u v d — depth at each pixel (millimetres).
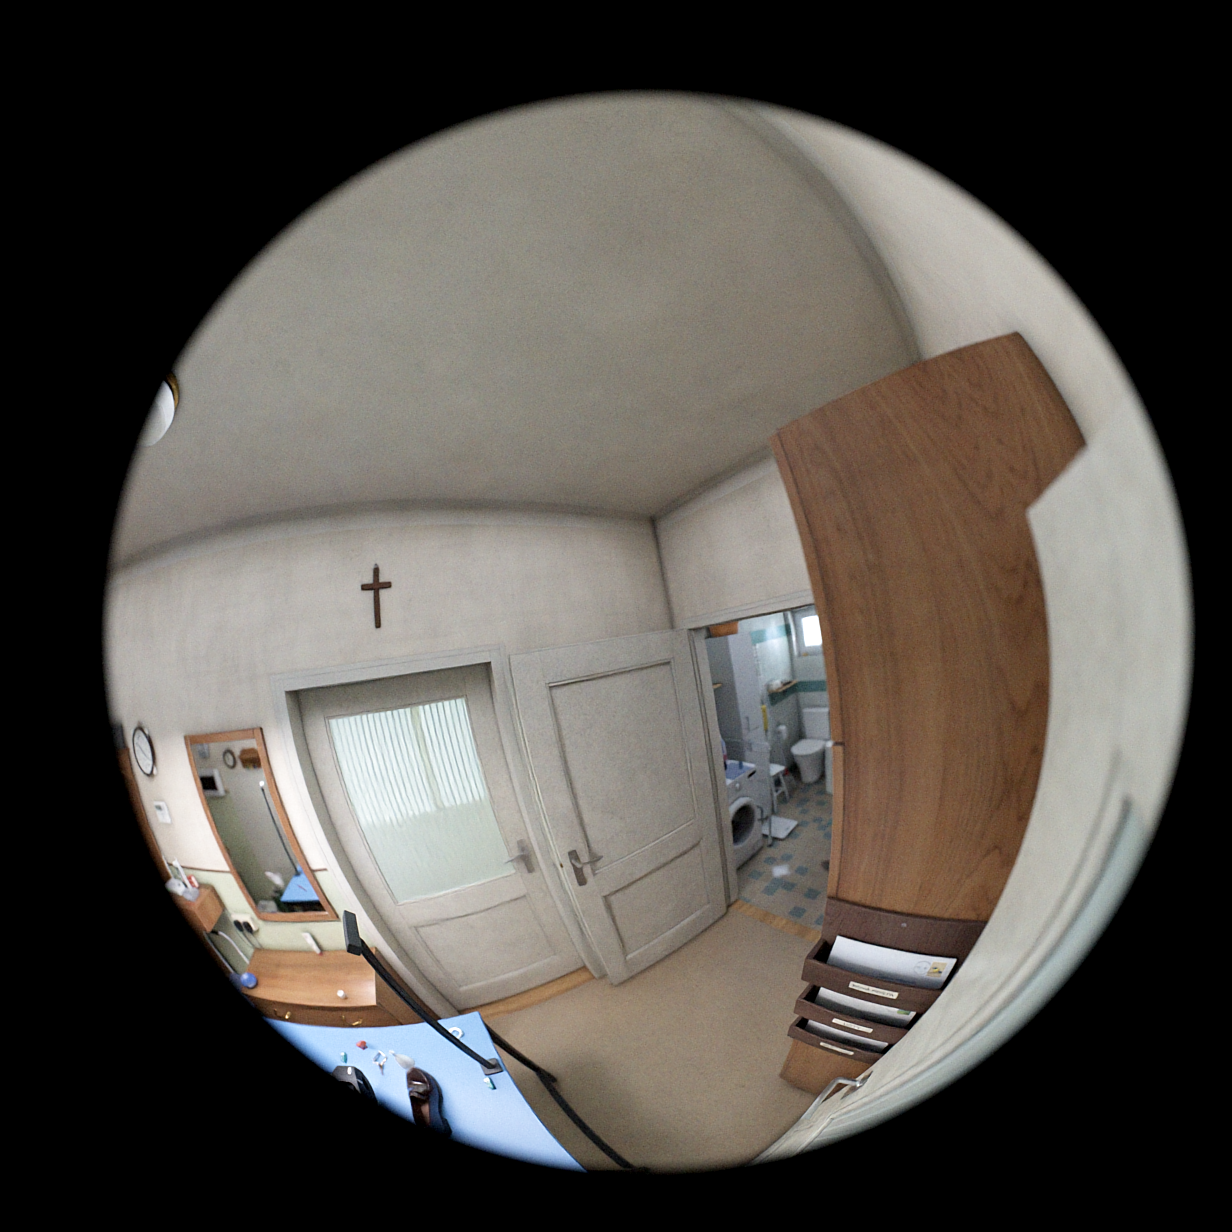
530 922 1166
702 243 302
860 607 315
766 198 163
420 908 859
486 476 1060
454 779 1148
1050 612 101
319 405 388
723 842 1699
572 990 1023
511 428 834
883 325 446
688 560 1679
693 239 292
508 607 1284
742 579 1425
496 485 1146
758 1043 540
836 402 283
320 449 528
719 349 636
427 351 433
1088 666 55
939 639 245
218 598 450
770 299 448
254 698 553
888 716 295
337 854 660
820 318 483
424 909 869
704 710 1736
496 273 304
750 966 1085
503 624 1261
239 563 526
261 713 566
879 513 280
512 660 1148
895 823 277
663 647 1576
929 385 188
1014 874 90
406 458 781
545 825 1133
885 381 227
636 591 1712
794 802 2854
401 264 181
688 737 1593
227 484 328
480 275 294
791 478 360
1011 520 162
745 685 2641
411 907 834
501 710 1201
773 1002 782
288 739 630
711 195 176
